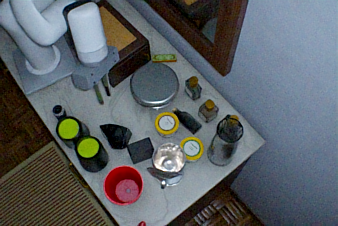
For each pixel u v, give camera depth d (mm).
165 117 1087
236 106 1180
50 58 1167
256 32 825
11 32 972
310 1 618
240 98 1118
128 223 1014
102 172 1073
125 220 1017
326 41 649
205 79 1193
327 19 611
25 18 765
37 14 758
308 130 900
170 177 857
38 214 1859
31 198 1893
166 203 1036
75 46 854
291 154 1063
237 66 1006
